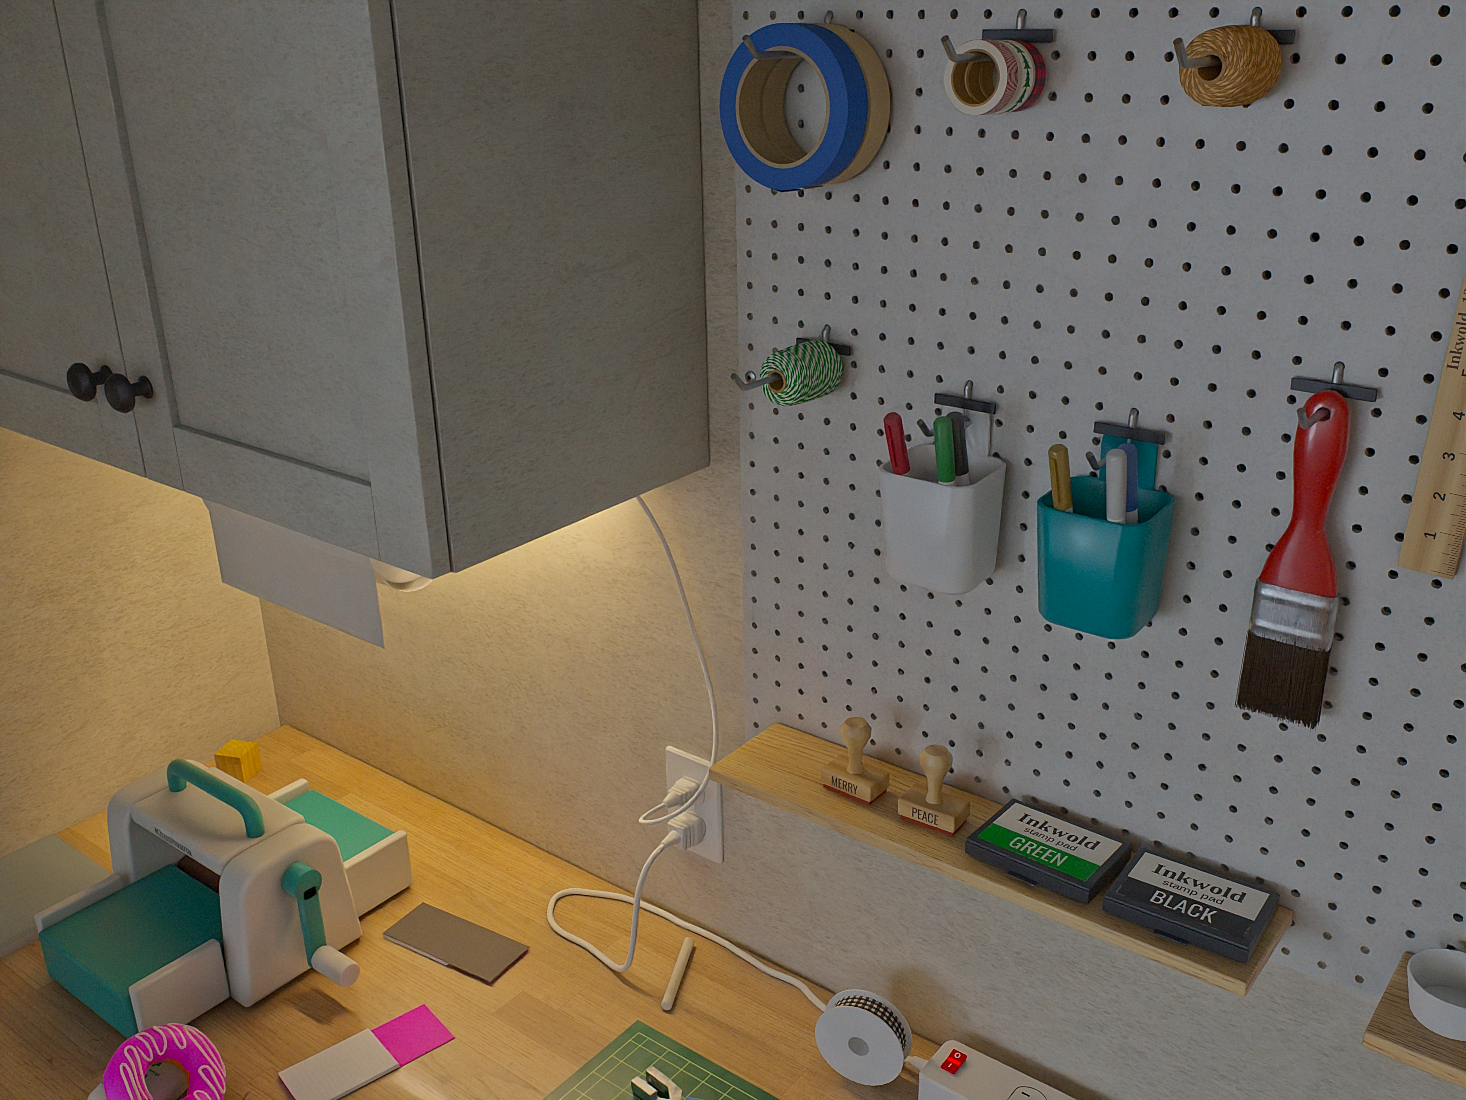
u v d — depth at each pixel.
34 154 1.176
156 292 1.123
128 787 1.440
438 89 0.900
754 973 1.372
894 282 1.018
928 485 0.971
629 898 1.480
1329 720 0.915
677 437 1.181
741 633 1.270
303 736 1.830
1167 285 0.890
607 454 1.114
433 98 0.899
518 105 0.957
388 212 0.896
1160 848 1.029
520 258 0.991
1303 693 0.890
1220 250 0.862
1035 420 0.981
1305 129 0.809
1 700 1.563
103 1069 1.267
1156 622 0.972
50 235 1.204
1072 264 0.926
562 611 1.423
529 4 0.945
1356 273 0.816
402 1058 1.271
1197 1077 1.107
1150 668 0.986
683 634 1.320
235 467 1.118
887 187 0.996
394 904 1.488
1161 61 0.848
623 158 1.052
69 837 1.620
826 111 0.939
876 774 1.117
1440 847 0.895
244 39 0.946
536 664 1.479
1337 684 0.904
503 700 1.538
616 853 1.497
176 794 1.425
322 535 1.069
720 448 1.214
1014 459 1.002
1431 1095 0.984
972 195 0.956
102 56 1.048
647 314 1.114
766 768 1.165
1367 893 0.937
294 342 1.023
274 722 1.873
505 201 0.967
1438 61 0.779
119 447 1.232
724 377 1.185
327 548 1.319
